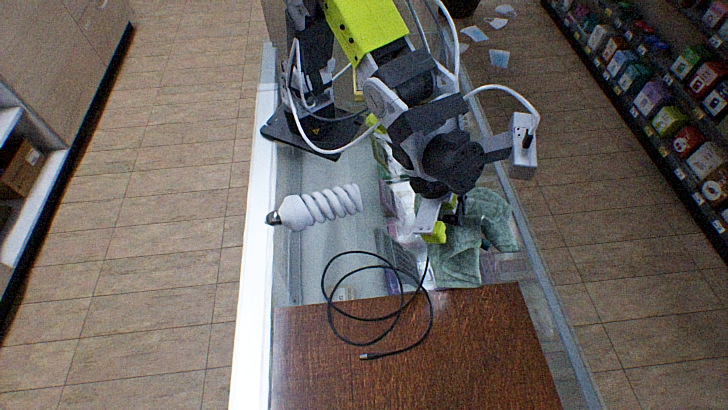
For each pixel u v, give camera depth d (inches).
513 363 20.22
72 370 55.16
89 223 69.60
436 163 16.30
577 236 66.69
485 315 21.71
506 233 24.36
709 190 63.76
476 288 22.64
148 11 111.57
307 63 23.13
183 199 72.43
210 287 62.17
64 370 55.17
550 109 85.32
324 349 20.76
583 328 57.60
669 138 73.49
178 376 54.50
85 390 53.61
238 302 60.65
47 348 56.98
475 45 99.66
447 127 17.17
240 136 81.80
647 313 58.77
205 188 73.86
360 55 16.26
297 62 21.51
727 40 58.76
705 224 66.09
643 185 72.90
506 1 112.06
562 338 21.28
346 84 48.20
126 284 62.67
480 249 65.48
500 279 62.28
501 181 27.64
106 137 82.15
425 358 20.42
